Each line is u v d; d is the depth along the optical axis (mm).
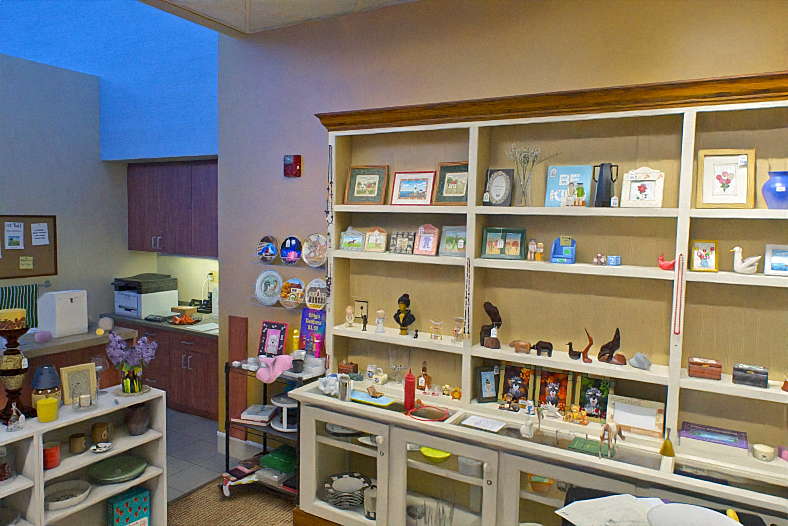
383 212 3230
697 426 2441
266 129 3657
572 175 2660
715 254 2305
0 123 4416
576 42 2656
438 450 2825
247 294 3823
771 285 2142
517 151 2725
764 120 2292
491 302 2928
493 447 2508
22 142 4562
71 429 2759
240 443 3918
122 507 2823
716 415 2437
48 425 2397
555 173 2700
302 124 3506
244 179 3779
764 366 2338
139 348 2903
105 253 5236
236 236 3846
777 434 2328
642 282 2557
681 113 2441
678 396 2324
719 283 2404
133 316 5076
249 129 3732
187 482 3579
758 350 2346
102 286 5228
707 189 2333
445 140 3010
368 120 2975
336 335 3287
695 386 2291
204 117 4435
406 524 2874
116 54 4946
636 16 2521
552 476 2360
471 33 2916
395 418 2689
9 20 5794
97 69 5094
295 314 3618
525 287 2833
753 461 2203
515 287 2859
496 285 2910
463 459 2704
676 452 2340
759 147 2306
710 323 2429
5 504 2483
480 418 2692
